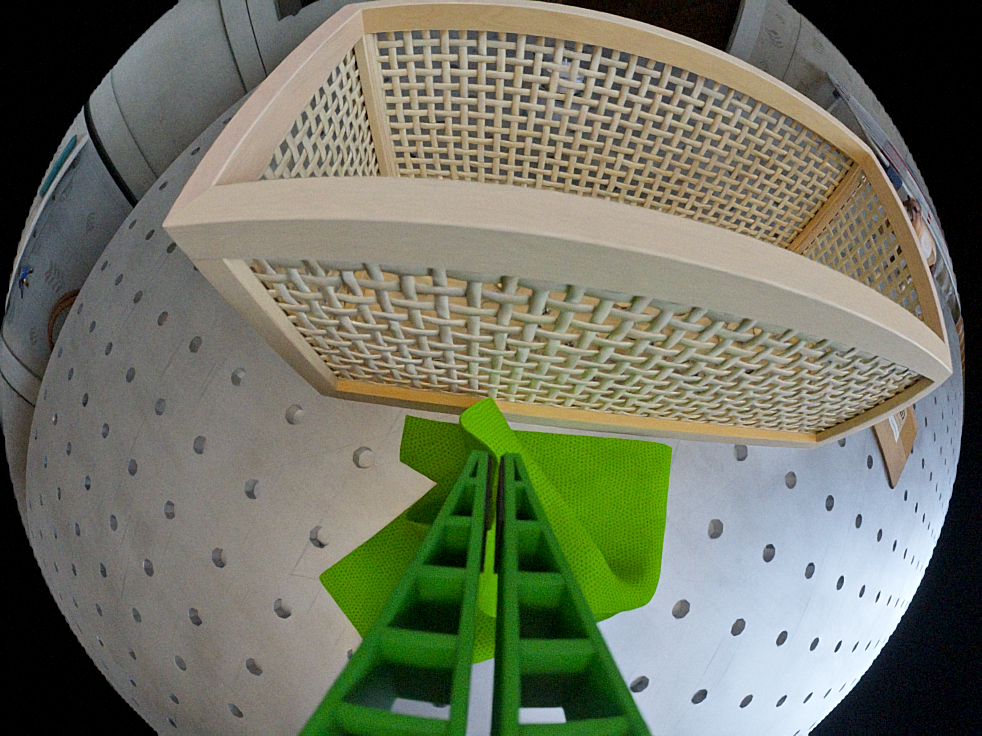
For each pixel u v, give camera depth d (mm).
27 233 194
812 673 167
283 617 195
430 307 137
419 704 180
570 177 253
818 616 187
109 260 278
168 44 364
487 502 84
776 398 169
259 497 217
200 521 209
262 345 248
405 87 197
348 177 91
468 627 52
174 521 207
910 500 210
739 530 214
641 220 88
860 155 139
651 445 222
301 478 222
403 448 225
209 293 262
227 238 94
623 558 201
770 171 200
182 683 164
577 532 190
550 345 151
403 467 226
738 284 88
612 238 86
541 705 58
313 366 188
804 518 215
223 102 656
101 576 182
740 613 196
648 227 87
